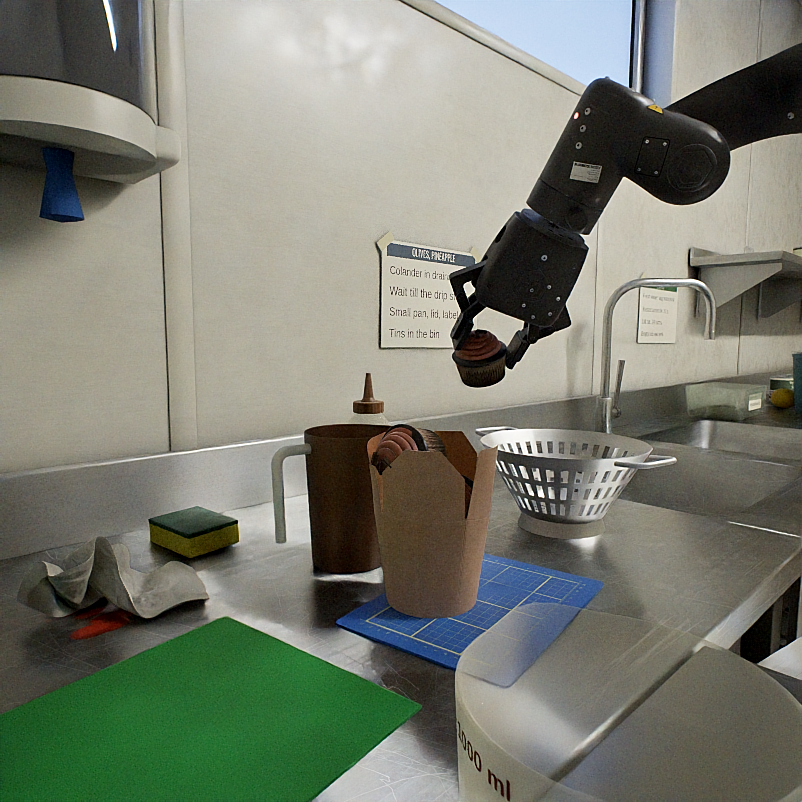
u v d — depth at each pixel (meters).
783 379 2.404
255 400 0.960
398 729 0.411
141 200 0.816
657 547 0.764
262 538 0.792
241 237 0.921
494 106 1.308
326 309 1.042
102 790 0.352
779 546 0.770
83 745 0.391
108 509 0.793
